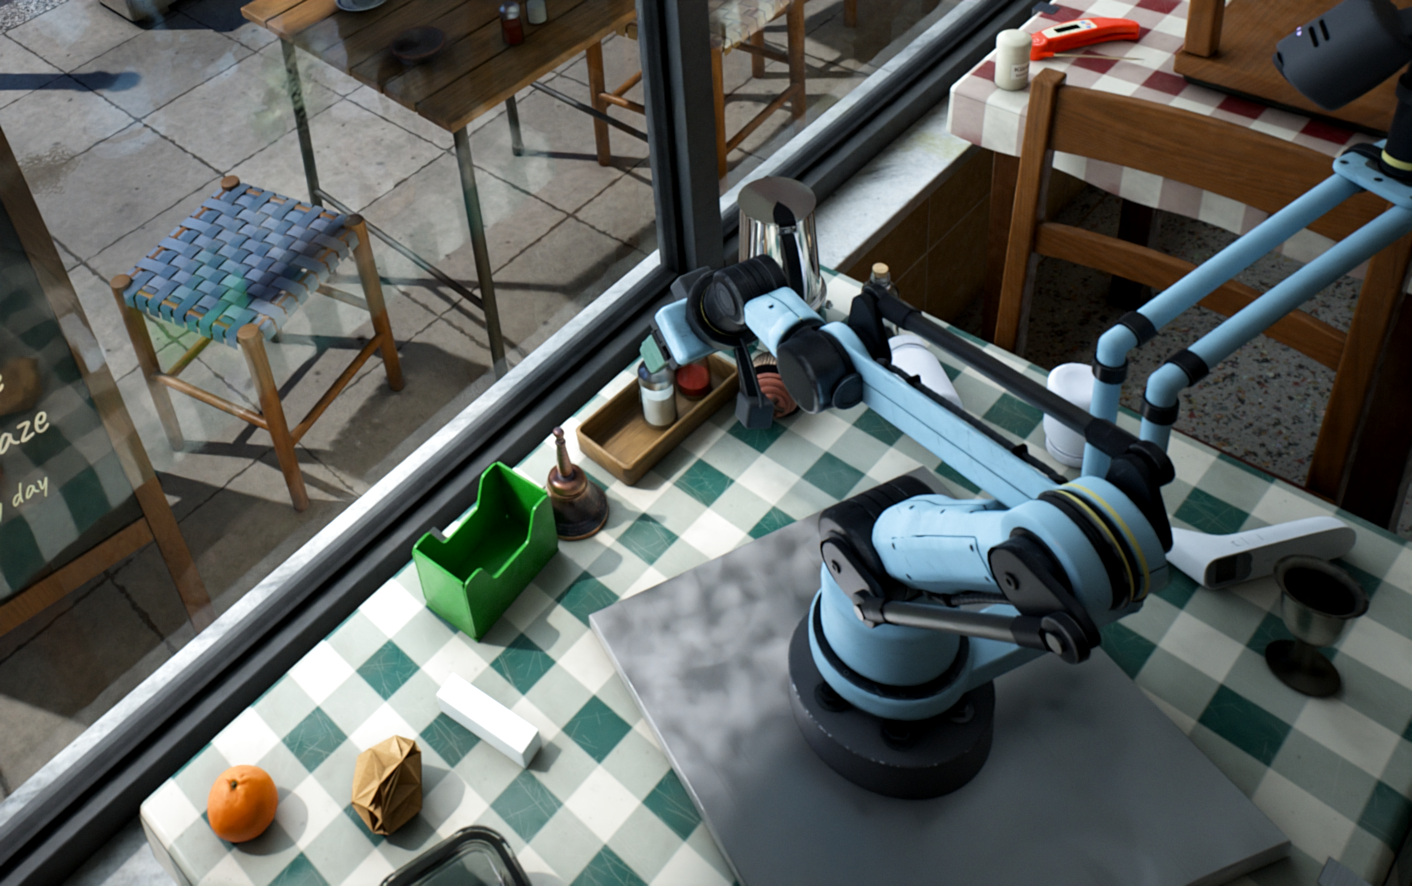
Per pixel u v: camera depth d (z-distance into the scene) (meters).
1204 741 1.111
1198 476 1.303
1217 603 1.200
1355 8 0.985
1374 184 1.030
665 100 1.746
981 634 0.821
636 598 1.270
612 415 1.462
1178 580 1.221
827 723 1.099
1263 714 1.123
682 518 1.356
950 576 0.907
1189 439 1.339
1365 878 1.036
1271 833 1.041
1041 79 1.678
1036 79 1.680
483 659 1.265
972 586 0.904
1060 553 0.774
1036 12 1.996
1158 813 1.056
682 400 1.474
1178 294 1.012
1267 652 1.157
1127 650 1.176
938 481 1.322
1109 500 0.790
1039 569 0.770
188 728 1.474
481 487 1.336
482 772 1.178
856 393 1.015
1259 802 1.074
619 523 1.363
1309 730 1.111
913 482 1.037
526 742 1.167
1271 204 1.556
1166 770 1.079
